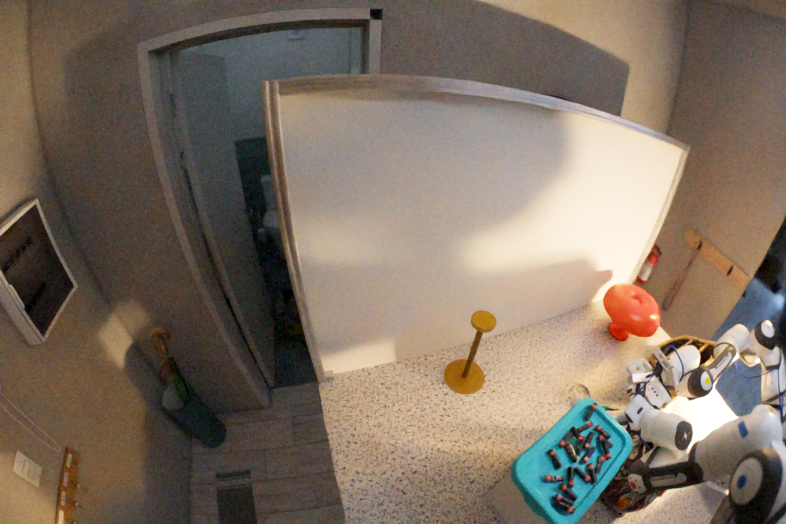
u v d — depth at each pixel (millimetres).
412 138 606
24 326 387
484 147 668
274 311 2109
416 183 674
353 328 894
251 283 1754
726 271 1106
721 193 1080
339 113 528
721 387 1682
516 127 657
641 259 1287
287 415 1713
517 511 532
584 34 892
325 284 764
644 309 995
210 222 1114
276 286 2727
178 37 556
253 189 3093
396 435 833
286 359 2074
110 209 759
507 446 799
